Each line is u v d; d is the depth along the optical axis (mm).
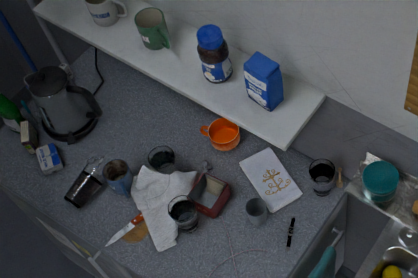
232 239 1880
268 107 1632
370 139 1743
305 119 1641
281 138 1608
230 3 1613
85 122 2049
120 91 2169
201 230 1894
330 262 1974
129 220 1908
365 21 1369
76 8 1840
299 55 1619
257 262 1842
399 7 1276
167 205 1920
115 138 2065
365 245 2362
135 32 1793
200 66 1730
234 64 1736
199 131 2085
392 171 1732
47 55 2736
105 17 1768
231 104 1663
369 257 1906
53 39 2362
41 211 1941
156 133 2078
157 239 1863
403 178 1793
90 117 2039
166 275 1817
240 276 1818
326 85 1656
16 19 2605
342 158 1924
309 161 2029
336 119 1763
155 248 1861
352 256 2530
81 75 2203
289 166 2018
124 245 1864
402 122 1590
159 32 1689
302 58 1622
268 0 1510
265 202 1859
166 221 1888
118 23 1811
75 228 1891
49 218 2041
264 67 1547
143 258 1843
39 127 2084
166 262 1838
